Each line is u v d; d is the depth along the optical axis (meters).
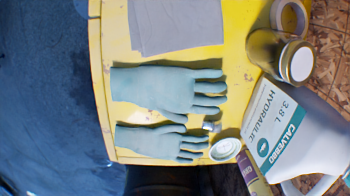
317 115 0.161
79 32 1.001
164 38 0.261
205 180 1.300
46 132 1.491
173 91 0.305
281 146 0.220
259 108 0.298
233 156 0.419
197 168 1.480
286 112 0.218
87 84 1.241
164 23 0.247
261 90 0.295
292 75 0.182
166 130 0.359
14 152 1.701
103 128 0.368
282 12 0.240
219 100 0.312
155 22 0.244
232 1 0.234
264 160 0.259
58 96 1.268
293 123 0.200
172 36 0.260
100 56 0.278
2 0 0.598
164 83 0.295
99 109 0.339
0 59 0.928
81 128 1.485
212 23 0.249
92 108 1.370
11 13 0.727
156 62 0.290
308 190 0.327
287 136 0.210
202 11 0.238
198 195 0.898
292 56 0.166
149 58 0.285
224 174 1.024
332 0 0.213
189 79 0.294
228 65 0.302
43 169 1.910
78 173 1.923
